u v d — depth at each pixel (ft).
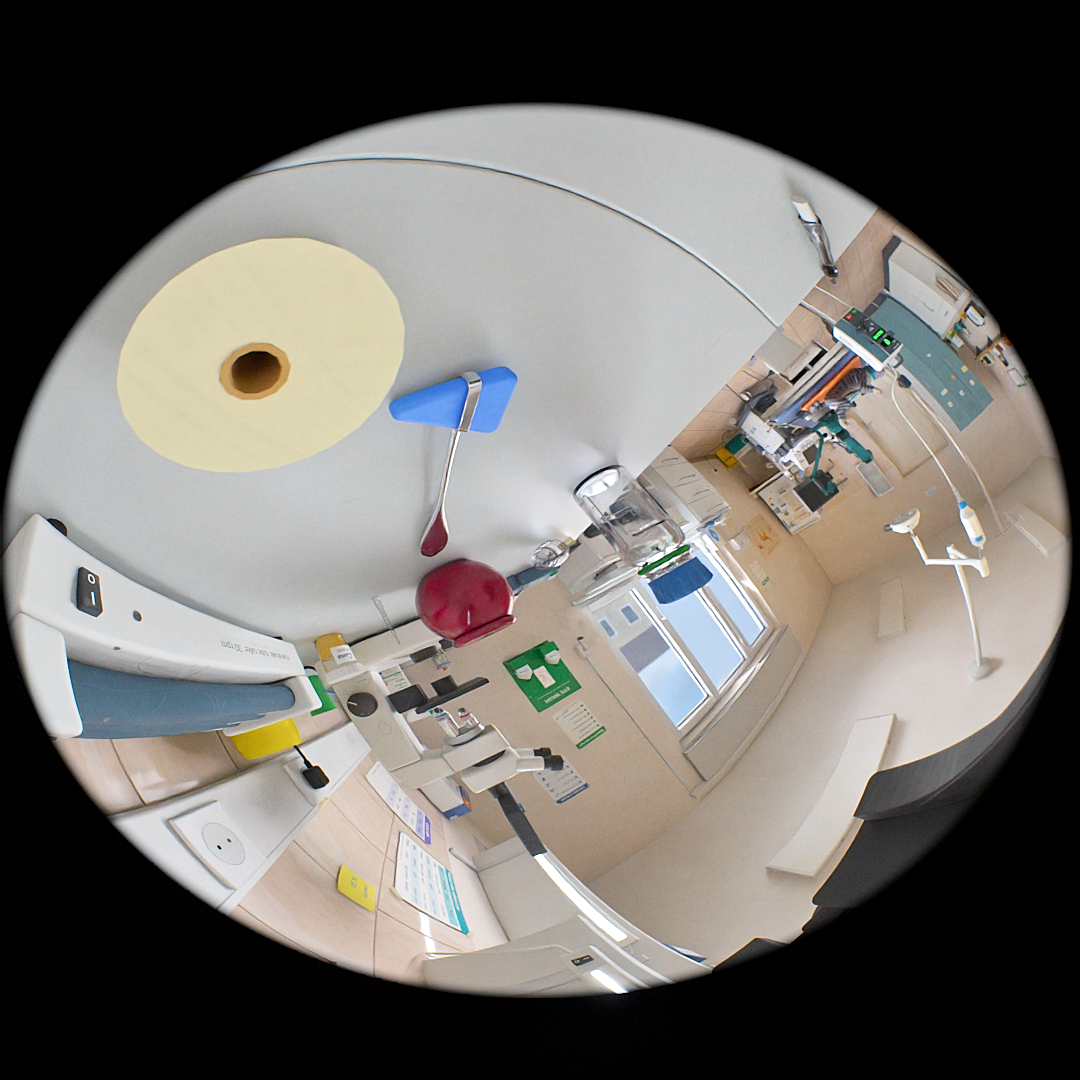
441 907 0.594
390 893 0.517
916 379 3.570
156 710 0.165
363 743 2.028
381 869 0.707
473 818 3.327
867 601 7.236
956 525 4.596
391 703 1.402
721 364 0.546
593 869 2.969
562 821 3.613
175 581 0.309
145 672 0.205
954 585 3.407
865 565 9.065
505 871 1.489
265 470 0.292
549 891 1.071
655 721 5.186
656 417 0.687
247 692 0.453
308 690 0.726
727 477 11.549
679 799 4.245
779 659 6.868
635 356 0.429
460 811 2.589
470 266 0.183
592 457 0.749
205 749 0.502
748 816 2.976
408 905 0.477
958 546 4.004
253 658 0.517
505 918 0.731
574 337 0.342
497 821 3.386
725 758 4.851
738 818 3.073
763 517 10.897
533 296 0.250
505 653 5.170
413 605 1.227
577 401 0.497
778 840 1.899
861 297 2.837
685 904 1.304
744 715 5.591
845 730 3.459
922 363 2.942
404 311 0.209
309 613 0.751
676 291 0.292
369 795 1.494
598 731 4.805
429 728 4.080
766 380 6.722
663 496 6.498
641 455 0.890
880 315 3.113
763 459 11.712
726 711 5.525
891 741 2.140
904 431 5.734
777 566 9.409
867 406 6.681
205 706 0.288
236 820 0.295
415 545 0.730
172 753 0.324
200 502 0.252
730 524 9.530
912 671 3.101
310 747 1.184
